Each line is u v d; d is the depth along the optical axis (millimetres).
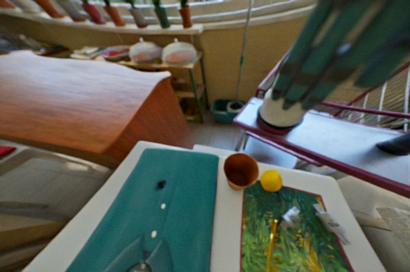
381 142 376
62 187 1312
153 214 317
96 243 293
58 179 1372
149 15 1166
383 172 334
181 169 384
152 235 295
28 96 572
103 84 623
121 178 400
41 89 607
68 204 1203
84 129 427
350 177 1103
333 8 104
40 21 1511
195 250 266
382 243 295
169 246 279
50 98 559
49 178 1392
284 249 266
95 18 1210
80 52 1287
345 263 256
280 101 369
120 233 303
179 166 391
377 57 106
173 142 865
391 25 94
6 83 641
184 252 268
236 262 261
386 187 332
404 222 268
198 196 328
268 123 423
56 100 548
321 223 287
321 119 453
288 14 909
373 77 104
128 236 298
